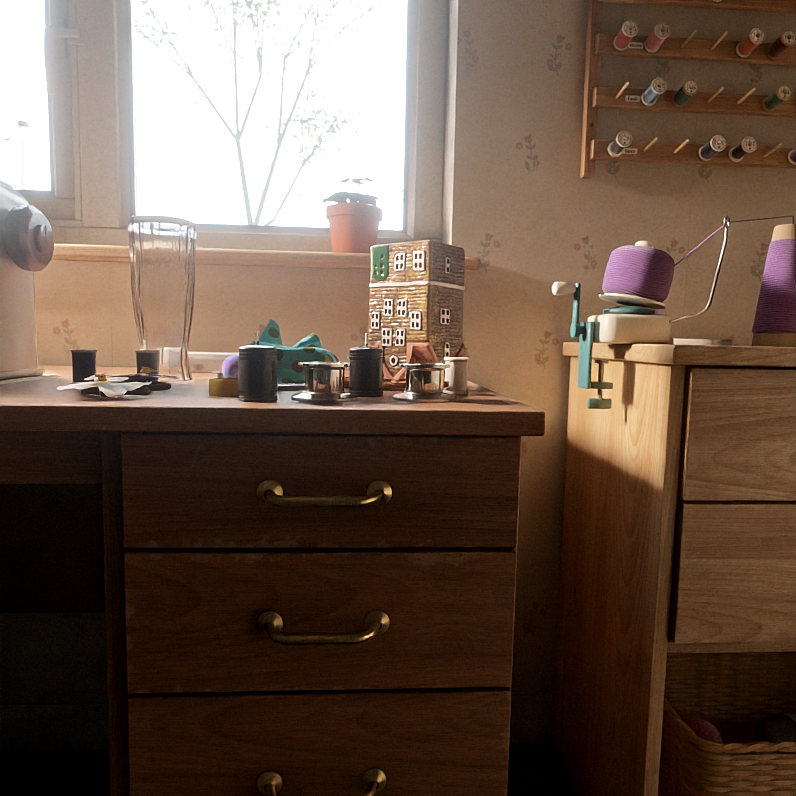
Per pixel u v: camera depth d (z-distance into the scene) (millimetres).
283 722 555
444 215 1219
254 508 534
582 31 1094
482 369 1142
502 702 567
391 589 550
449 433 519
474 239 1117
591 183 1122
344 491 538
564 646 1136
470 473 544
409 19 1220
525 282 1131
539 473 1169
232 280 1096
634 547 851
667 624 792
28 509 1062
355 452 535
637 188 1128
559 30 1091
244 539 536
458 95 1091
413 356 712
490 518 549
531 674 1209
